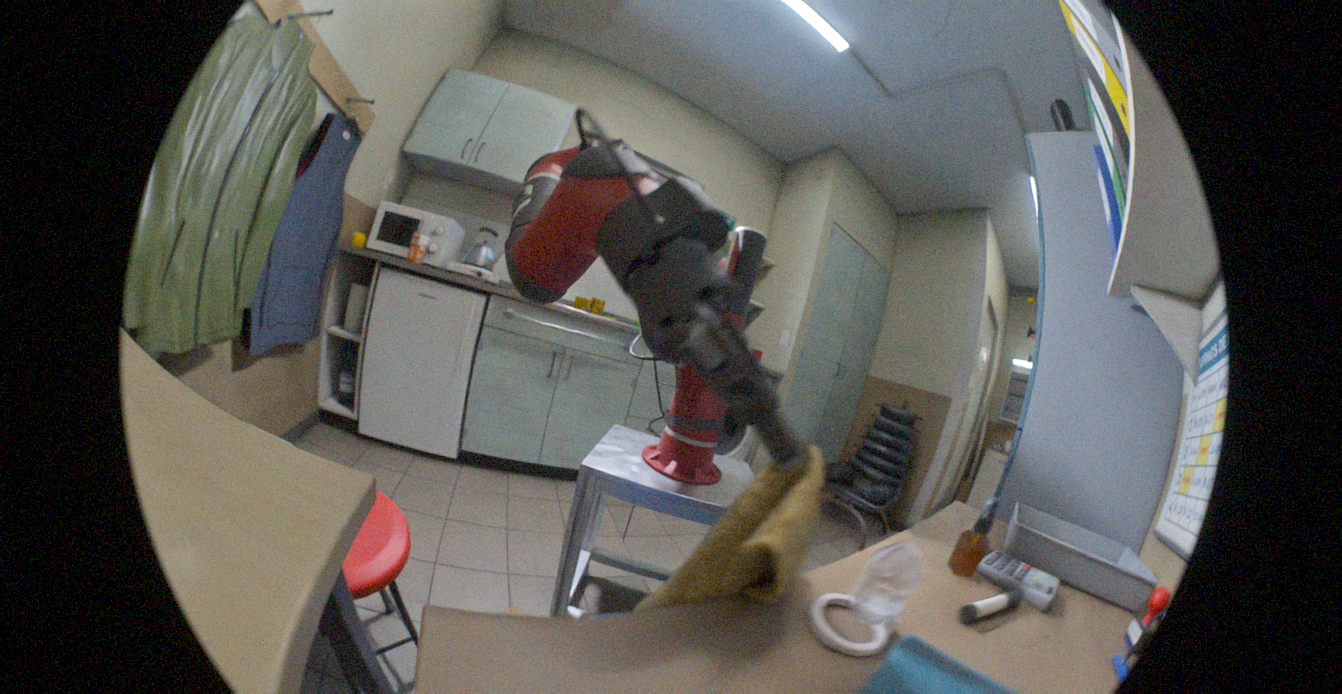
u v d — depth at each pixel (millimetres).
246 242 276
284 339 566
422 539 771
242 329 362
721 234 260
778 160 2480
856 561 247
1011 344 2349
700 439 707
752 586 188
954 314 1918
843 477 1927
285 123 245
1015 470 431
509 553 920
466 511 1030
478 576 752
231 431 75
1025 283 2168
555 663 97
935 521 376
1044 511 331
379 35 442
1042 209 414
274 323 498
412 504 900
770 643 138
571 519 620
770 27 1143
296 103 243
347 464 859
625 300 2122
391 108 823
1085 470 266
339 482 129
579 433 1546
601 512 921
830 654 128
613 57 1671
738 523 192
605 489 616
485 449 1347
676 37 1398
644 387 1659
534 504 1280
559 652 104
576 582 768
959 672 76
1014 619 118
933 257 2135
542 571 900
